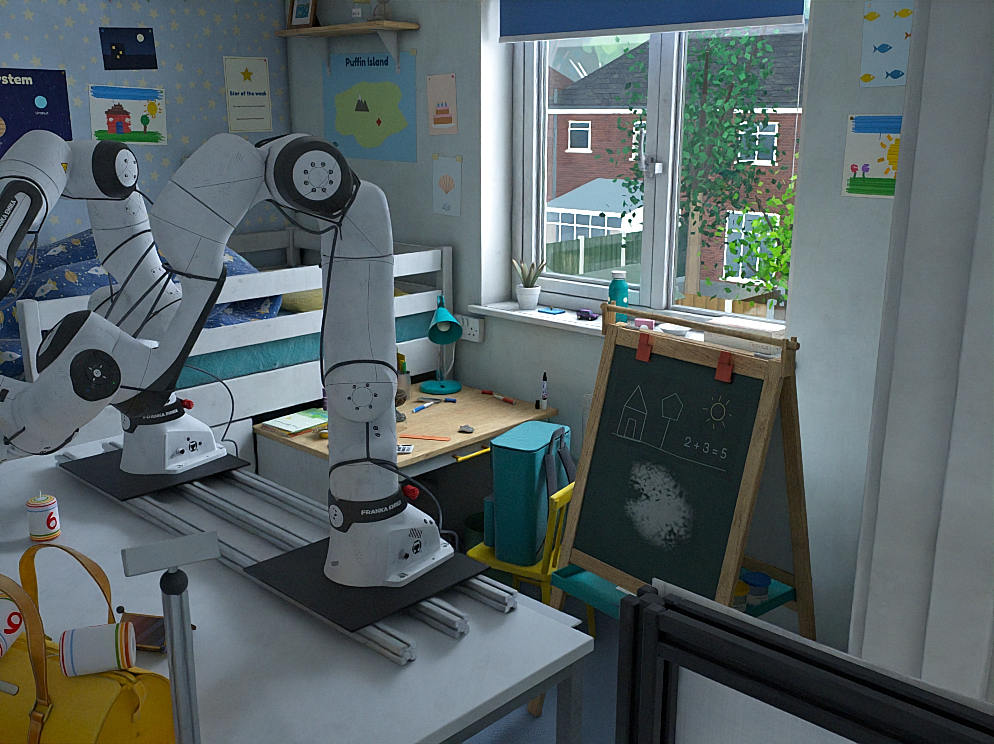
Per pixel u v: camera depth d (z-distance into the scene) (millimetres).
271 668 1406
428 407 3351
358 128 3892
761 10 2730
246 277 3011
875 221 2561
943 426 516
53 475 2161
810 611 2534
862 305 2626
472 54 3411
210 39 3853
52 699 1115
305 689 1355
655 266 3245
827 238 2658
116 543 1817
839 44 2540
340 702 1325
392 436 1580
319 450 2917
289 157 1339
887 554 550
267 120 4101
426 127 3632
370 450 1541
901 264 527
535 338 3454
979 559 504
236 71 3957
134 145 3702
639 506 2521
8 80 3337
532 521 2867
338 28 3609
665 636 419
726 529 2315
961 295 497
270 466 3121
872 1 2463
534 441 2880
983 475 495
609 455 2614
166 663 1419
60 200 3536
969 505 502
